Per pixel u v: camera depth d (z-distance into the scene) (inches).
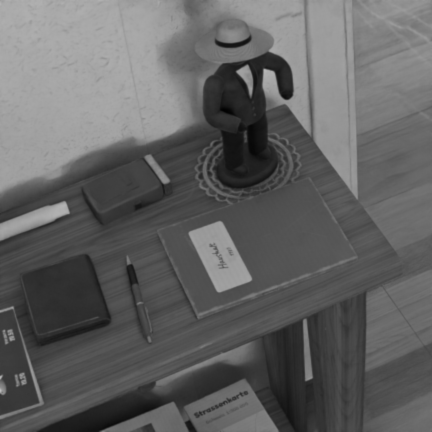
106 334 56.57
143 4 58.78
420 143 106.04
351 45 66.55
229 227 59.76
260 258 58.29
